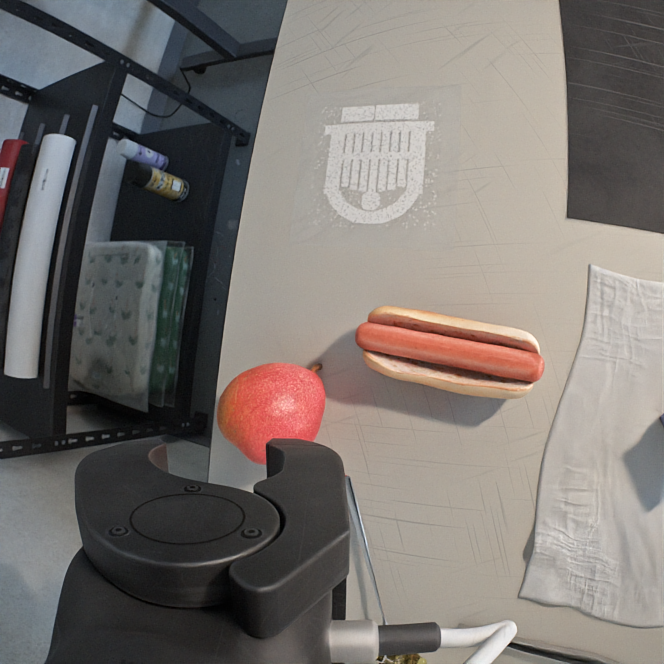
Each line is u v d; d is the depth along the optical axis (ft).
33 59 3.248
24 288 2.776
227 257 4.572
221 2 4.815
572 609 1.015
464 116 1.157
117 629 0.245
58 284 2.933
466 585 1.128
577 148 1.042
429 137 1.193
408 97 1.215
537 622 1.048
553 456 1.061
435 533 1.166
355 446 1.253
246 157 4.534
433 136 1.189
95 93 2.925
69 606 0.268
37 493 2.439
